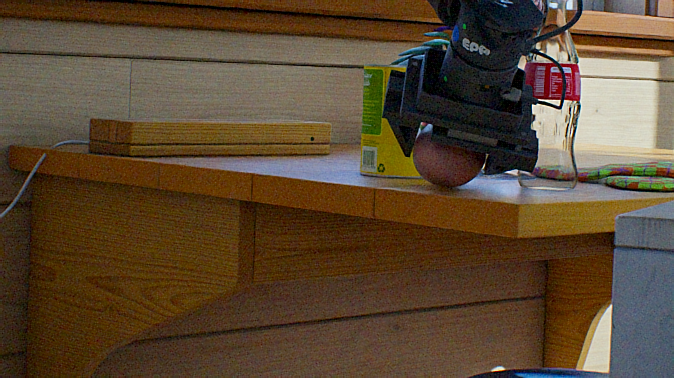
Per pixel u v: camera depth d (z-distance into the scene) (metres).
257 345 1.946
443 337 2.184
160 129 1.575
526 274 2.304
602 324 2.438
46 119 1.719
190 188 1.453
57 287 1.668
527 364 2.315
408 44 2.111
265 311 1.953
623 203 1.254
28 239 1.710
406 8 2.049
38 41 1.708
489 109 1.221
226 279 1.461
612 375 0.772
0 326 1.690
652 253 0.764
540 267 2.326
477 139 1.240
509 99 1.229
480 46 1.186
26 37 1.697
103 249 1.607
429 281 2.159
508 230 1.171
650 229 0.764
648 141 2.503
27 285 1.711
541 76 1.311
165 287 1.529
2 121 1.681
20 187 1.700
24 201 1.705
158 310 1.537
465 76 1.208
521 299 2.302
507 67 1.204
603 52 2.411
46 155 1.631
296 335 1.991
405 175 1.396
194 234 1.497
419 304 2.147
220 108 1.889
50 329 1.676
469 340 2.223
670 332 0.761
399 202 1.255
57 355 1.666
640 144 2.488
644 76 2.488
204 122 1.615
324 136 1.732
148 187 1.552
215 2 1.829
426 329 2.159
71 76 1.740
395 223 1.593
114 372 1.797
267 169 1.441
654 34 2.435
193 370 1.877
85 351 1.628
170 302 1.523
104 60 1.769
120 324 1.583
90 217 1.625
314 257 1.517
